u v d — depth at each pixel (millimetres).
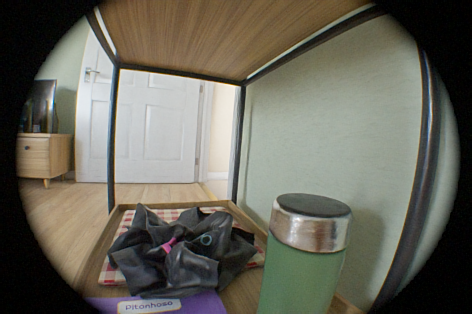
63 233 682
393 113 253
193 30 340
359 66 302
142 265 276
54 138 1207
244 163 738
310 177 409
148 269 277
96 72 1370
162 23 316
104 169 1534
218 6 267
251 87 706
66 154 1413
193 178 1796
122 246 318
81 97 1406
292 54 394
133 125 1572
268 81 591
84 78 1389
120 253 280
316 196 231
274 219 198
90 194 1219
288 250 178
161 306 207
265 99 605
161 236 333
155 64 521
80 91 1397
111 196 539
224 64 506
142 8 267
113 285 258
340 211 178
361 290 272
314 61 404
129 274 258
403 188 237
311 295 171
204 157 1857
